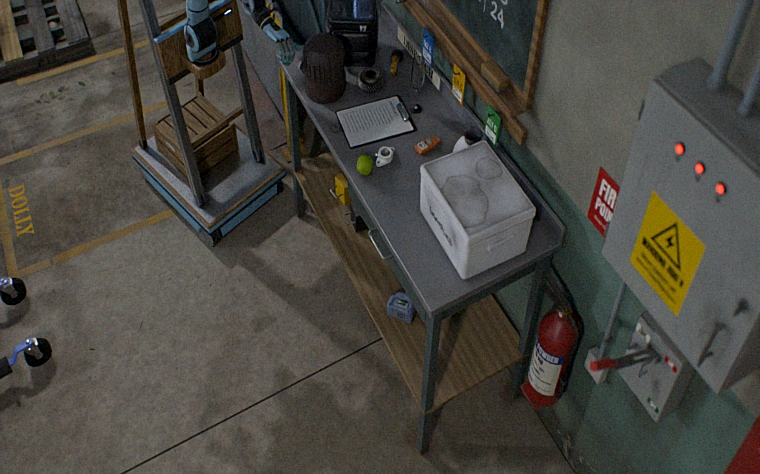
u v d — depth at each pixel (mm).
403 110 3179
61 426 3261
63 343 3529
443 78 3230
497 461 3188
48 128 4479
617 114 2291
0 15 4996
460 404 3357
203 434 3247
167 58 3371
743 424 2160
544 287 2798
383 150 3000
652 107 1897
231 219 3869
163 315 3638
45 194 4136
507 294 3284
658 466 2601
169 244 3922
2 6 5063
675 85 1856
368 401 3359
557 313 2744
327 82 3158
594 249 2595
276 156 4355
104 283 3755
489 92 2755
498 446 3232
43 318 3616
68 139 4420
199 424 3277
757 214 1685
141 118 3970
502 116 2867
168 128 3977
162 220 4027
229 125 4013
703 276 1896
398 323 3260
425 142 3047
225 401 3349
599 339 2720
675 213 1926
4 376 3322
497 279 2653
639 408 2610
